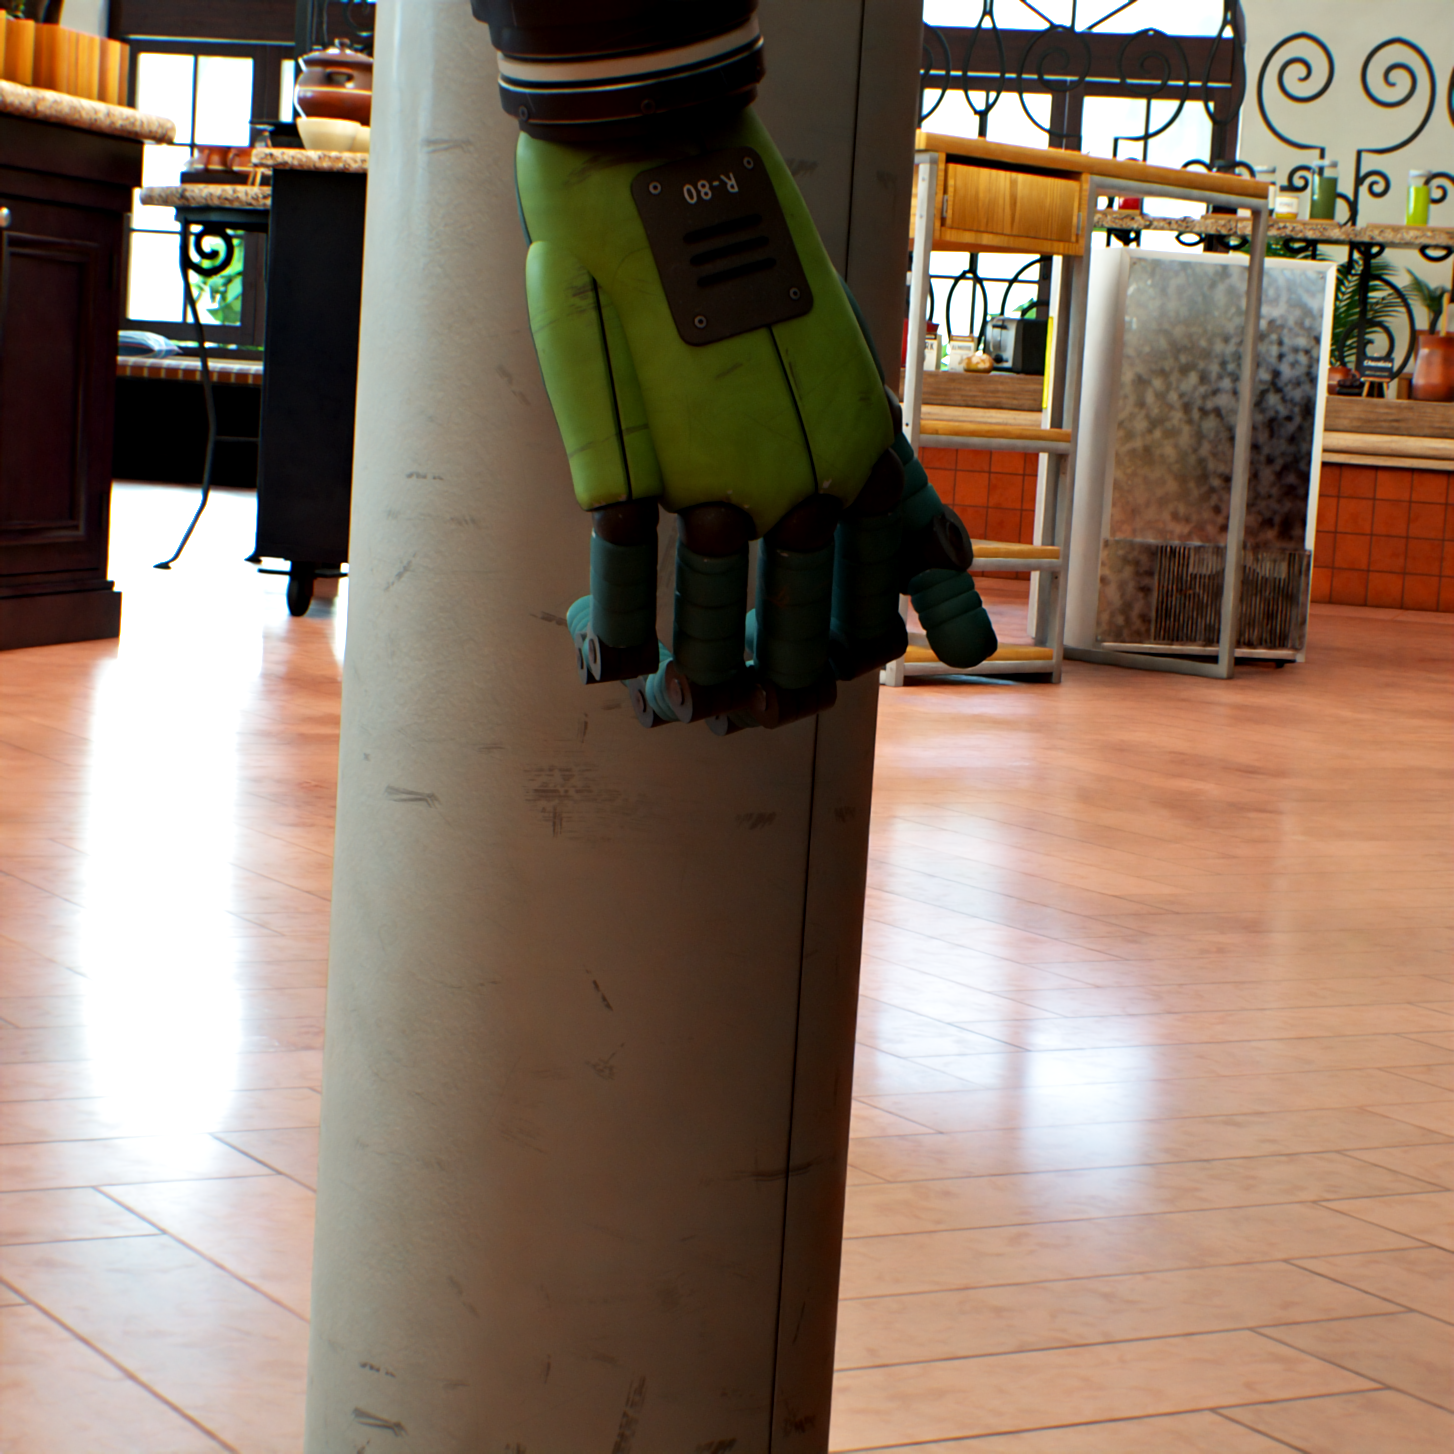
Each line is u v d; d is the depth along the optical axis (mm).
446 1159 947
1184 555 7665
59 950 3024
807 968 964
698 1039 943
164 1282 1964
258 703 5322
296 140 8685
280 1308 1926
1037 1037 2915
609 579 793
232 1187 2200
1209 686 6935
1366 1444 1803
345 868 976
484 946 938
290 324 7098
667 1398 953
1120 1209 2301
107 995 2828
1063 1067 2788
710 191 785
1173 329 7447
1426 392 10471
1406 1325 2050
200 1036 2682
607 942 934
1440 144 13479
